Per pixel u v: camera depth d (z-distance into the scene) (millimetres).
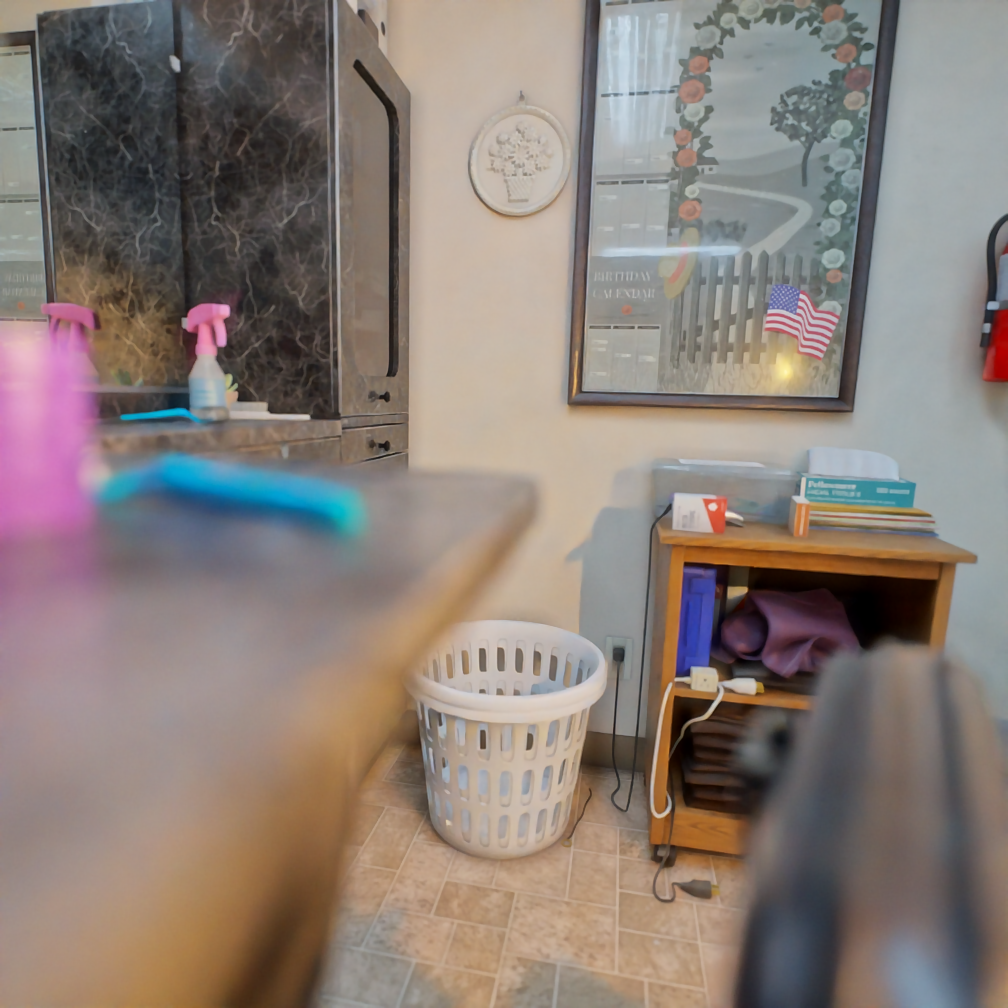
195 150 1288
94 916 65
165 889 74
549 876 1375
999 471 1494
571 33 1524
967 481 1510
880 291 1484
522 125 1562
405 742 1891
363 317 1642
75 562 197
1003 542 1515
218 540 231
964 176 1418
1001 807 239
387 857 1418
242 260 1305
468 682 1715
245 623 149
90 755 94
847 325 1488
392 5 1591
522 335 1654
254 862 93
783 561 1250
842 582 1544
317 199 1256
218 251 1312
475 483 403
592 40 1495
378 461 1538
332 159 1241
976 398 1480
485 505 321
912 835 219
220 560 203
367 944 1192
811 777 269
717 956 1187
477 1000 1088
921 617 1282
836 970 178
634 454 1646
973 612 1551
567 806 1488
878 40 1395
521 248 1621
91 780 88
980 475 1503
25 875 70
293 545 226
